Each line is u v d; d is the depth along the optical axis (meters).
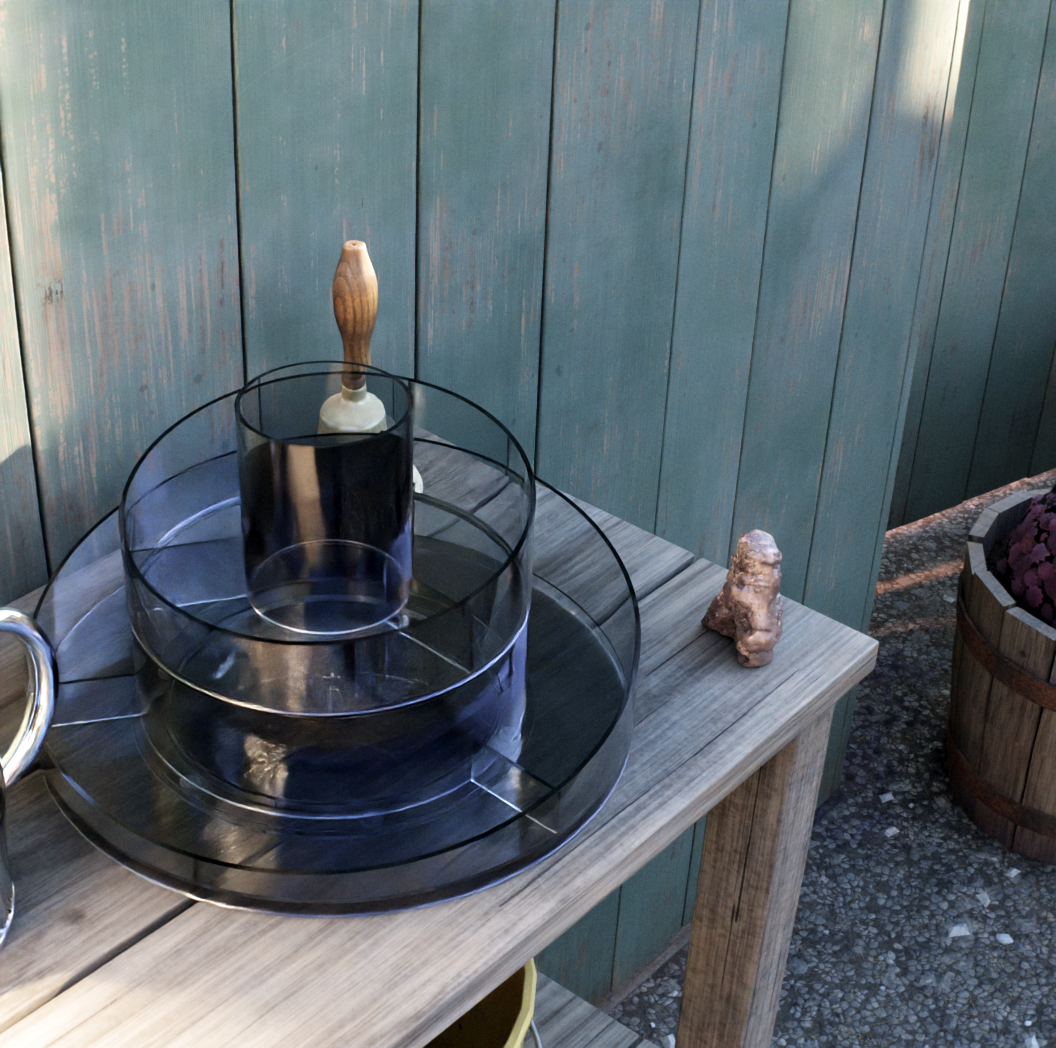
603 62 1.190
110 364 0.955
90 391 0.951
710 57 1.289
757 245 1.449
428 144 1.087
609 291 1.305
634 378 1.379
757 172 1.404
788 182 1.450
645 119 1.255
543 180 1.191
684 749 0.878
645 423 1.418
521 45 1.117
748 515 1.627
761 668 0.936
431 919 0.773
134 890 0.779
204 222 0.968
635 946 1.815
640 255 1.318
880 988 1.872
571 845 0.817
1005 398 2.596
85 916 0.763
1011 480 2.710
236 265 1.001
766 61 1.351
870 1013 1.843
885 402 1.769
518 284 1.216
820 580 1.813
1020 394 2.614
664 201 1.315
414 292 1.134
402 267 1.114
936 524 2.663
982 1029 1.824
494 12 1.084
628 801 0.844
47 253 0.890
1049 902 1.989
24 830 0.807
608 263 1.289
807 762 0.974
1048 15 2.249
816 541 1.767
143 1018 0.715
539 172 1.184
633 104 1.236
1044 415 2.677
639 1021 1.826
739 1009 1.072
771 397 1.572
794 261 1.509
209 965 0.743
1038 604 1.928
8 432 0.915
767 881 1.008
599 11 1.164
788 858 1.011
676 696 0.913
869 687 2.322
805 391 1.620
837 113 1.469
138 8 0.872
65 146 0.872
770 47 1.347
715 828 1.019
